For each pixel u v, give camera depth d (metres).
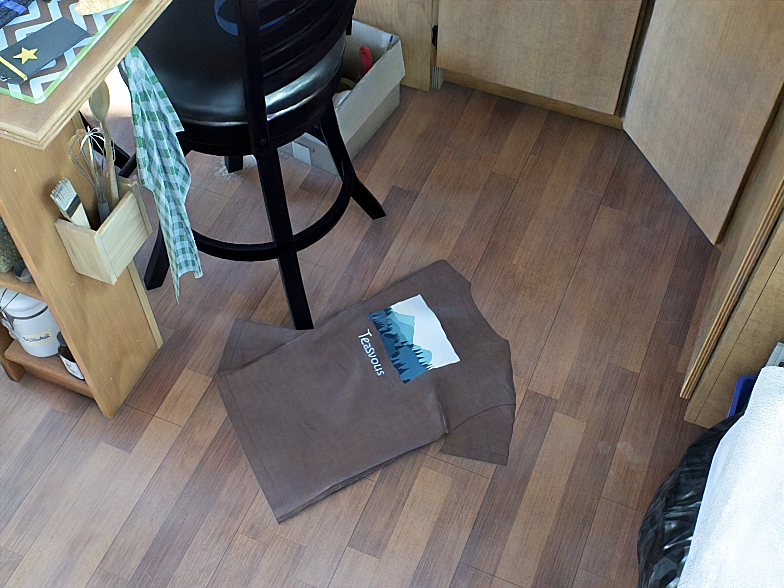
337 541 1.761
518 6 2.104
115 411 1.910
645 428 1.887
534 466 1.843
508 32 2.168
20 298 1.742
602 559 1.738
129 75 1.318
